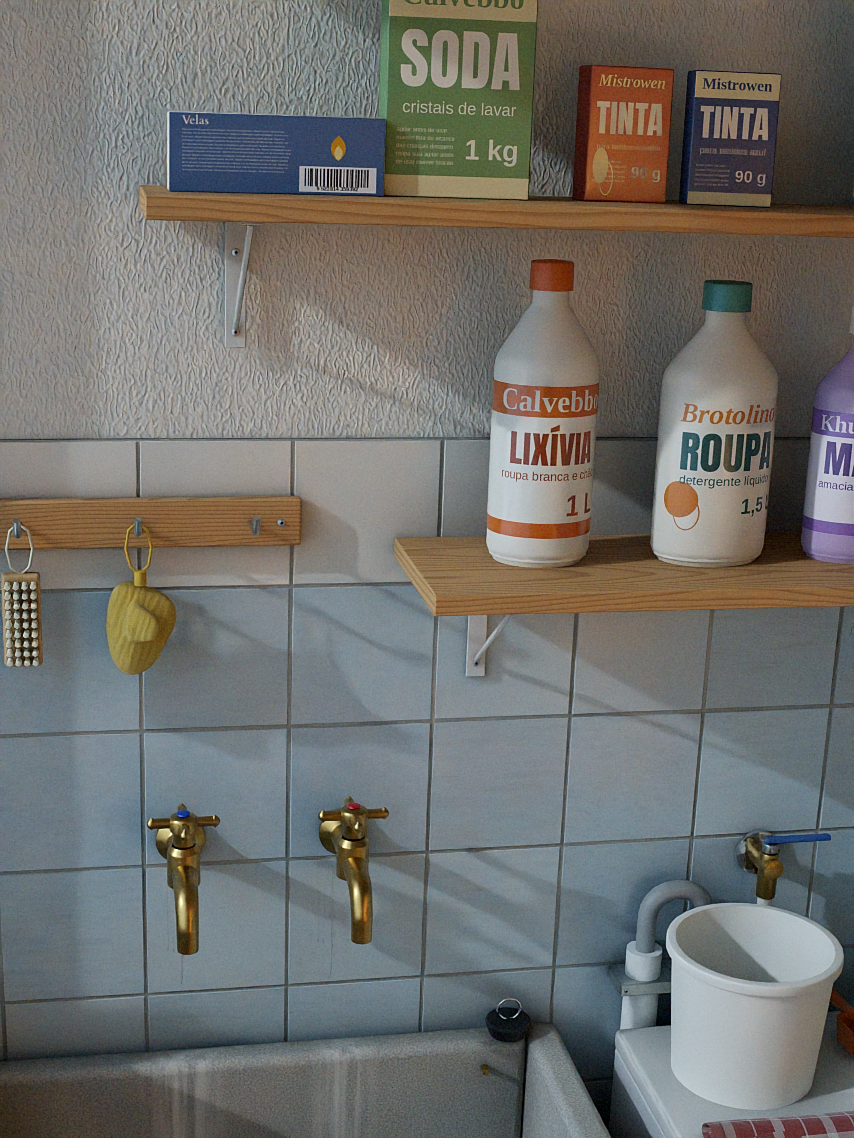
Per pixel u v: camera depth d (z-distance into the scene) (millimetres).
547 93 1540
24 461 1531
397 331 1574
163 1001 1710
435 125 1393
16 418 1526
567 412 1483
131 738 1625
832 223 1401
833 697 1769
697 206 1442
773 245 1624
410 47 1373
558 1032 1815
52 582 1567
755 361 1510
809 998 1592
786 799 1791
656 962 1767
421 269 1562
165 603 1543
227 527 1569
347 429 1590
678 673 1724
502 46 1382
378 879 1721
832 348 1666
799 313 1649
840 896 1840
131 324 1523
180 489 1567
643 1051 1723
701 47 1556
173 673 1615
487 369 1601
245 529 1573
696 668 1726
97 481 1549
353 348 1570
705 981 1593
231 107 1487
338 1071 1722
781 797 1789
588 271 1594
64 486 1544
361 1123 1745
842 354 1670
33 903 1652
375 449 1594
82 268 1500
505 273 1579
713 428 1506
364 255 1548
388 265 1555
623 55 1544
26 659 1527
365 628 1642
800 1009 1591
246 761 1656
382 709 1669
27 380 1518
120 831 1650
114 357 1528
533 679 1693
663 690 1725
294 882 1703
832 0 1568
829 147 1608
